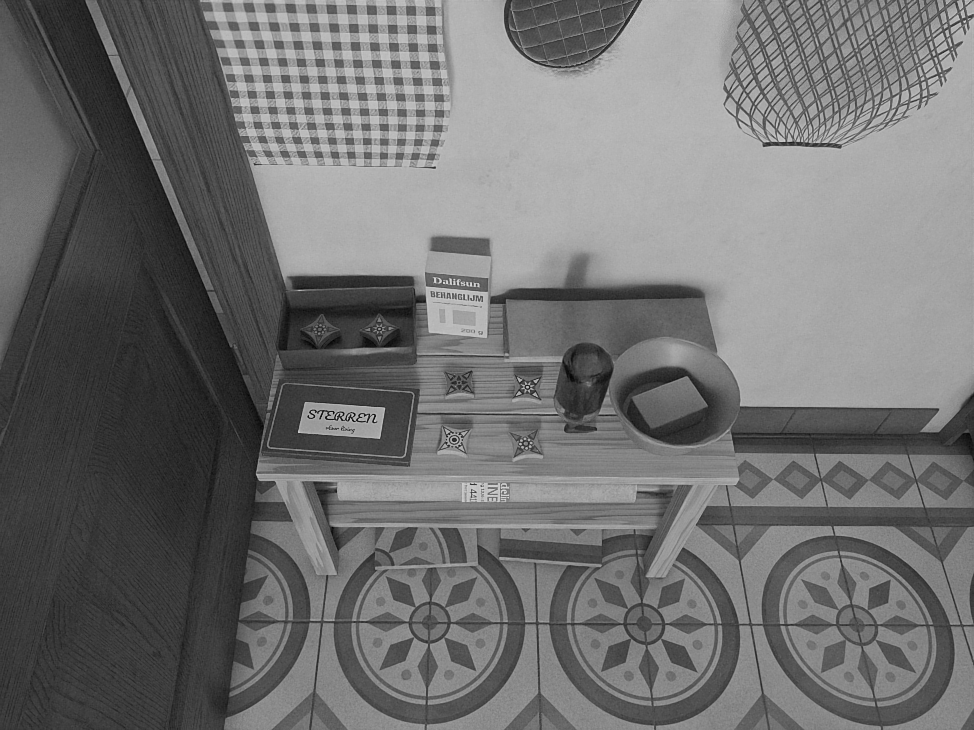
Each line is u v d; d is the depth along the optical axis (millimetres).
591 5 884
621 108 1060
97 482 948
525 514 1484
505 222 1235
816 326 1450
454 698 1448
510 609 1538
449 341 1315
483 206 1207
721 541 1620
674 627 1524
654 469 1193
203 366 1333
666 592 1561
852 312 1416
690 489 1252
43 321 819
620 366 1202
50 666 832
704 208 1209
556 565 1587
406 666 1478
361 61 932
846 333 1467
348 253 1294
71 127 917
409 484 1446
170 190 2136
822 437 1756
